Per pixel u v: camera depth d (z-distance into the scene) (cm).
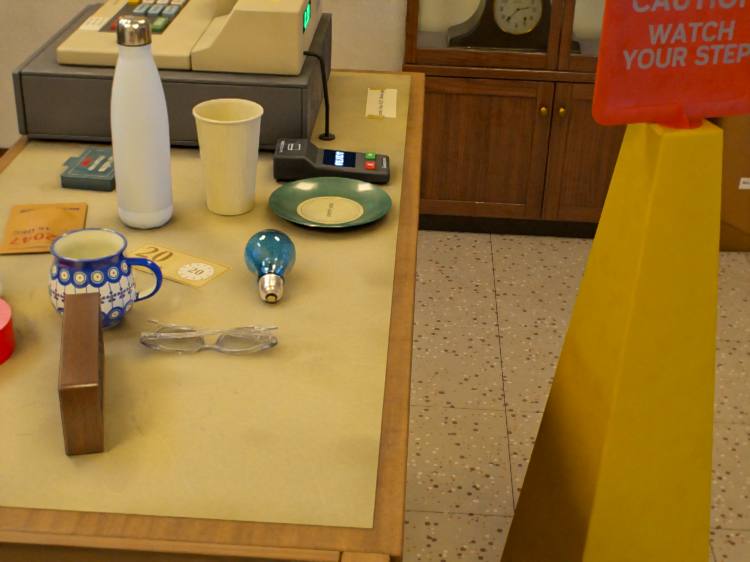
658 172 148.8
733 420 274.6
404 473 101.7
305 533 94.0
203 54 165.6
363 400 111.5
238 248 140.8
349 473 101.1
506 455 259.1
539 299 326.5
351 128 180.5
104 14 183.8
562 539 175.7
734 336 311.0
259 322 124.6
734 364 297.8
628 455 164.7
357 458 103.1
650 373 160.5
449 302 323.2
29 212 145.6
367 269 136.8
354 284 133.2
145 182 141.0
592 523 167.4
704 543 175.7
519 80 336.7
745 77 152.0
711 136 149.2
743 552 232.0
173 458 102.2
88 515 95.1
